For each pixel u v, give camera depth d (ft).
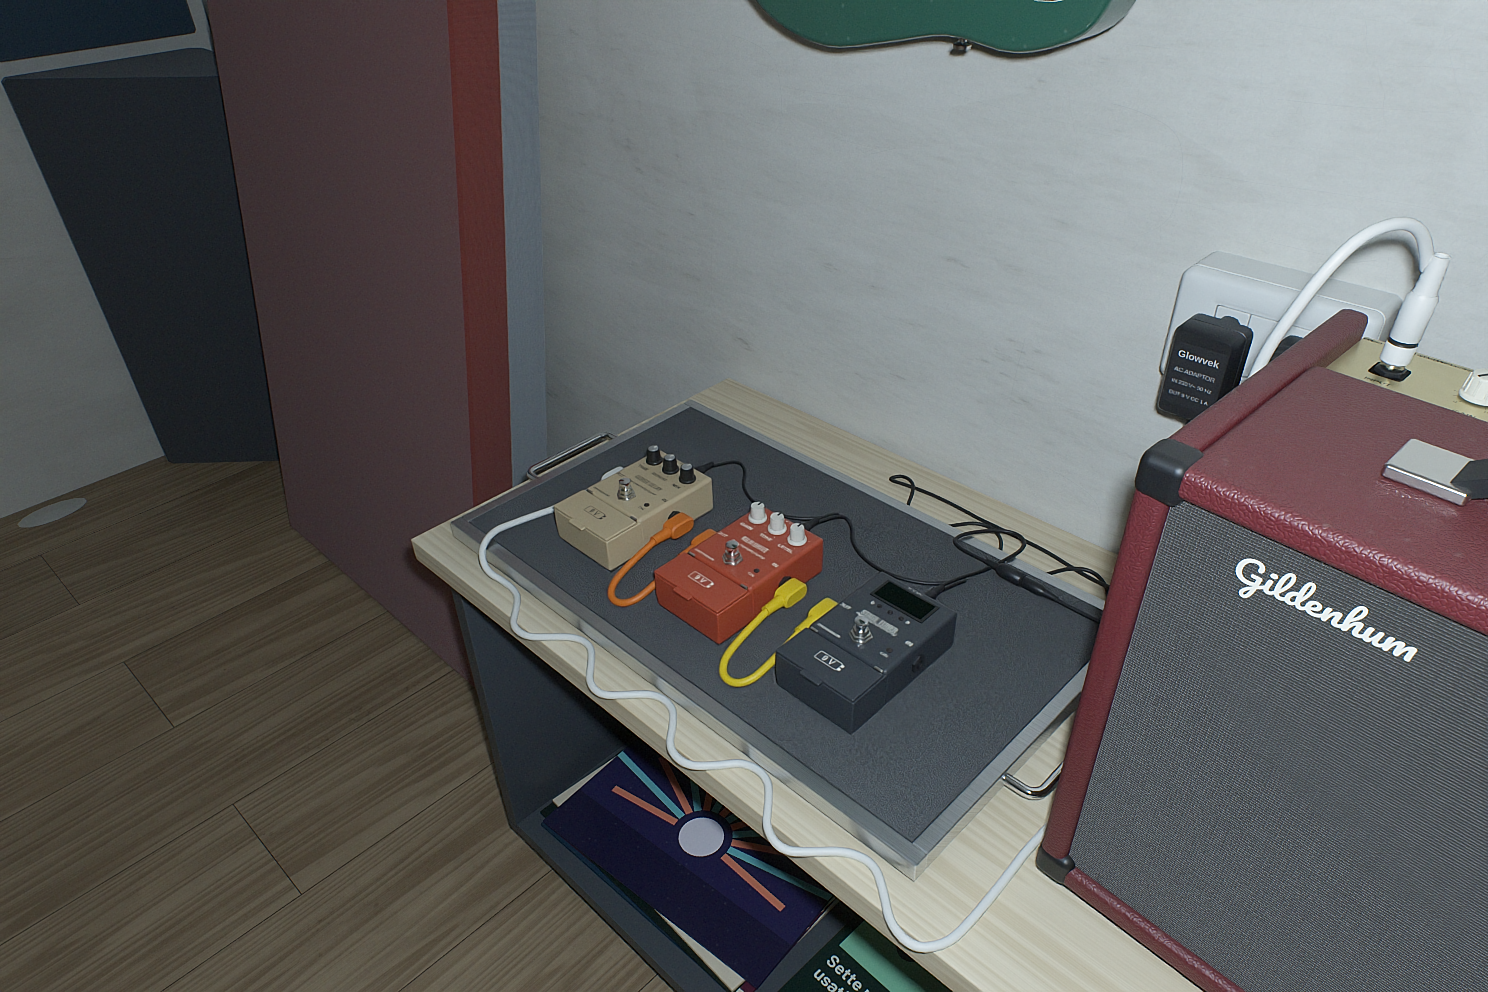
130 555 5.749
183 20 5.571
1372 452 1.459
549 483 3.178
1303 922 1.636
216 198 5.527
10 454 5.976
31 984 3.719
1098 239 2.587
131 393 6.310
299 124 4.317
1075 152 2.531
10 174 5.460
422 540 3.085
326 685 4.884
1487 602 1.213
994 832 2.194
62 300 5.854
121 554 5.759
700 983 3.375
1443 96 1.973
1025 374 2.922
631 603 2.680
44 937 3.866
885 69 2.812
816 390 3.577
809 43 2.955
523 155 3.836
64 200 5.528
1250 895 1.694
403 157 3.822
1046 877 2.104
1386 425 1.516
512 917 3.868
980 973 1.941
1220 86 2.237
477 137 3.599
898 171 2.928
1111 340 2.684
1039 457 3.016
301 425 5.303
